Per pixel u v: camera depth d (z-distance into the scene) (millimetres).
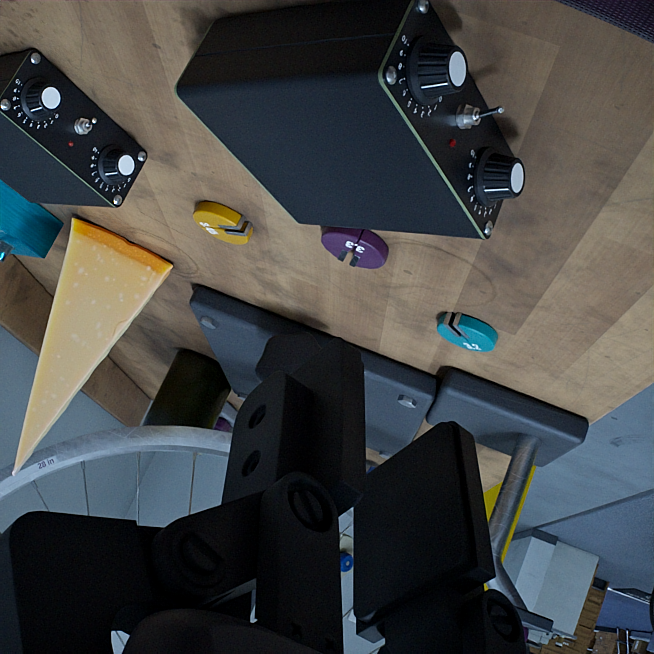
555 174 319
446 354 579
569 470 4401
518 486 587
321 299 581
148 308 835
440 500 155
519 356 522
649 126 267
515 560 6875
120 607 95
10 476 766
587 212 334
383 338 604
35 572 90
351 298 553
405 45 249
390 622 148
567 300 418
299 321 653
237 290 645
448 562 142
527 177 329
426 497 159
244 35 293
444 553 145
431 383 631
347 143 284
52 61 406
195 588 103
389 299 525
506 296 445
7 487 765
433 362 608
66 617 89
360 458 134
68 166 424
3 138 422
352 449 135
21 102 395
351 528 1710
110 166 435
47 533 95
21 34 392
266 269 570
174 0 315
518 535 7144
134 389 1426
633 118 267
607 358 465
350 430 138
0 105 388
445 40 267
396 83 247
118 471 1575
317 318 626
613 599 9297
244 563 112
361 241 437
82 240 629
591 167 304
